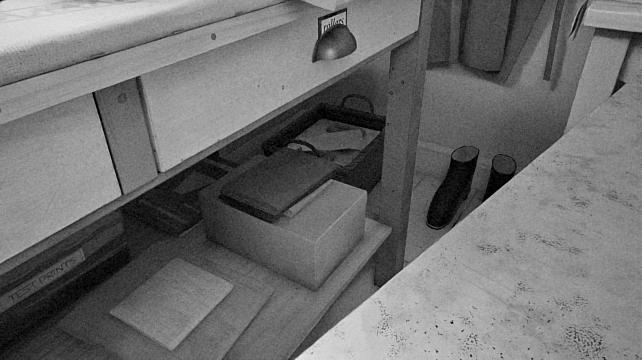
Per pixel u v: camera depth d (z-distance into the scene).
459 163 1.539
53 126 0.348
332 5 0.496
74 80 0.323
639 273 0.369
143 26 0.352
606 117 0.617
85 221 0.405
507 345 0.313
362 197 1.044
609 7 0.795
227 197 1.007
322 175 1.041
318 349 0.311
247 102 0.529
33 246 0.371
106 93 0.380
